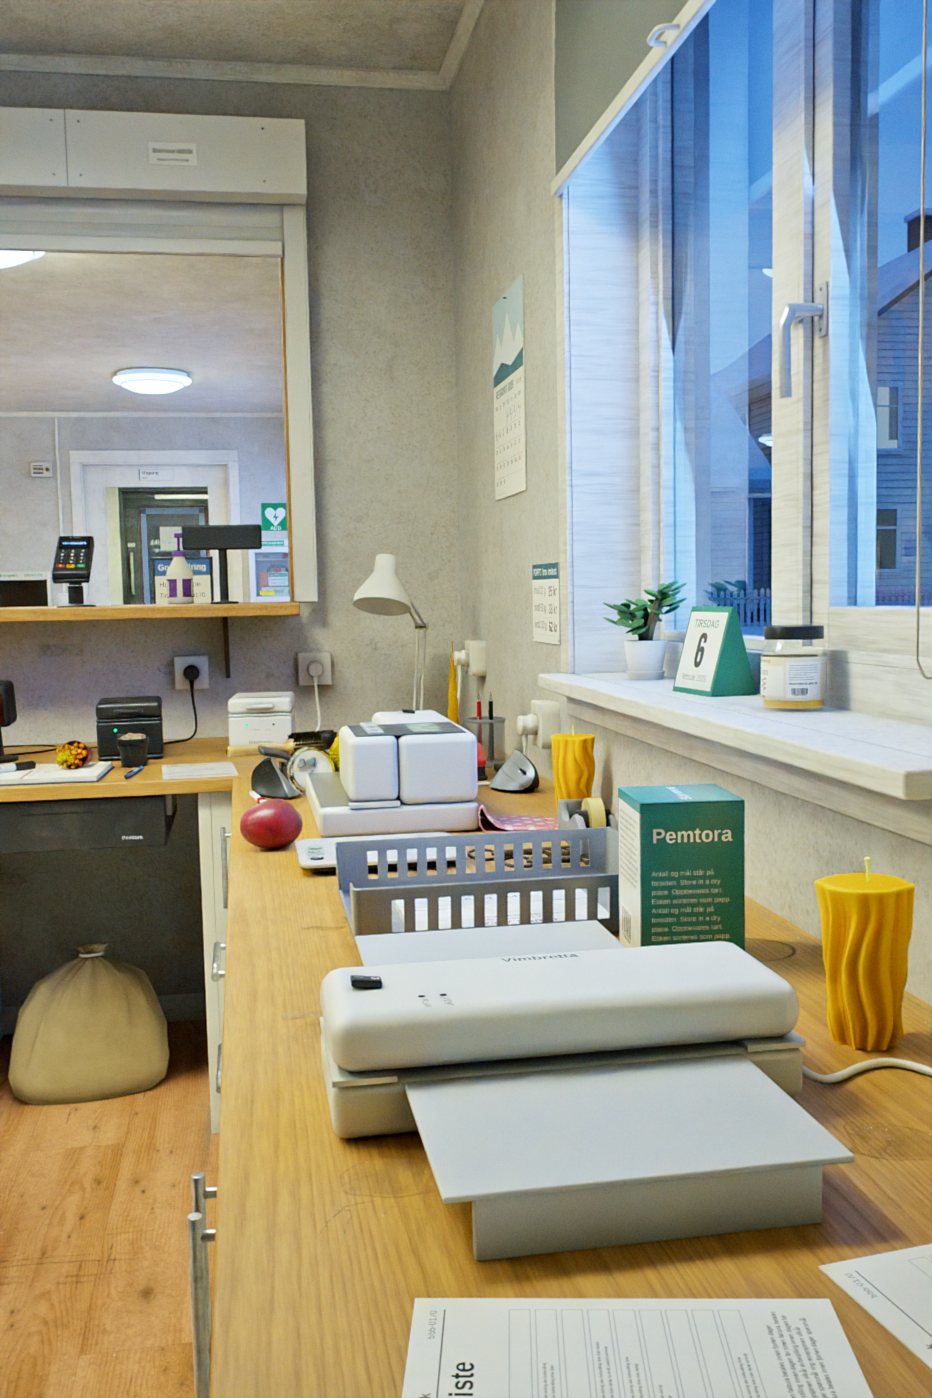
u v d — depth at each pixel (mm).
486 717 2670
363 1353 607
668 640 2140
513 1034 849
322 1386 582
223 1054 1008
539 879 1309
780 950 1260
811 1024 1047
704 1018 871
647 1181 696
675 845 1191
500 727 2659
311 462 3168
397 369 3269
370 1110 836
